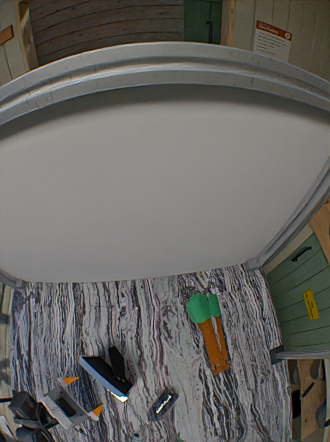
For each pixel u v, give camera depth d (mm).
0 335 948
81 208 308
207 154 250
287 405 294
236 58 114
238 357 456
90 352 475
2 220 297
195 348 490
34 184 246
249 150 249
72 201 291
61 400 232
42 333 494
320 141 231
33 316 529
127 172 260
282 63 111
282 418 261
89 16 694
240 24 417
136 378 429
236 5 341
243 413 319
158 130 213
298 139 231
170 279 640
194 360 465
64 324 527
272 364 411
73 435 247
